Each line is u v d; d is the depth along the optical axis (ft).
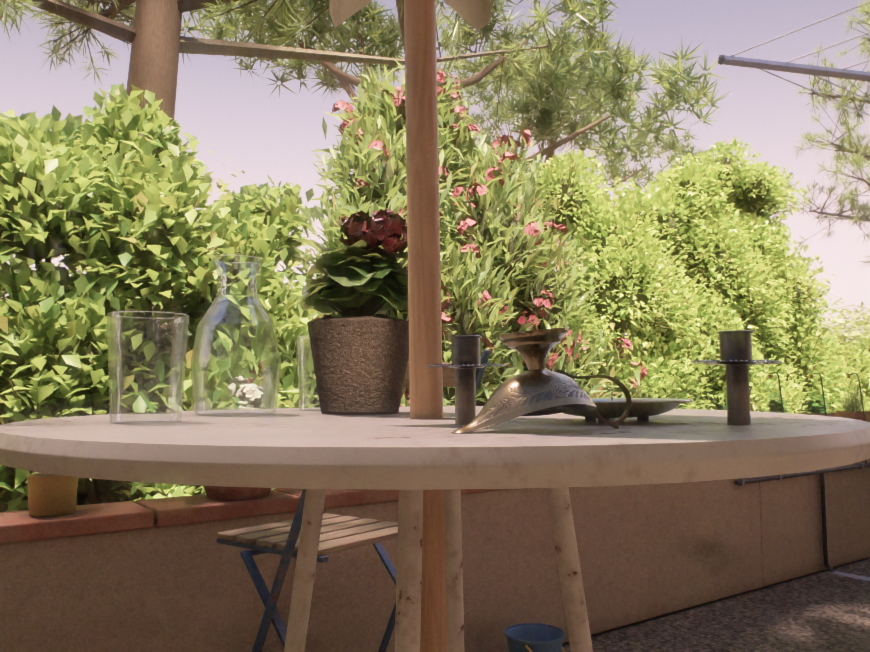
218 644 5.403
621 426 2.008
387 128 9.565
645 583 8.086
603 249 10.788
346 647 5.988
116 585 5.035
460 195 9.576
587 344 10.004
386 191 8.916
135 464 1.426
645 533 8.137
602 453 1.349
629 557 7.966
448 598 3.021
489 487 1.319
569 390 1.759
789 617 8.119
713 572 8.782
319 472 1.322
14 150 6.351
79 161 6.703
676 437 1.550
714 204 12.943
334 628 5.938
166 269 6.839
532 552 7.184
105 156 7.639
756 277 12.620
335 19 3.385
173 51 14.062
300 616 2.619
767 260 13.405
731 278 12.330
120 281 7.027
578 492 7.591
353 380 2.930
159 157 7.688
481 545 6.835
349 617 6.020
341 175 9.403
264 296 7.429
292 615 2.623
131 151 7.243
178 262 6.933
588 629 2.486
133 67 13.828
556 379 1.777
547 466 1.323
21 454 1.643
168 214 6.962
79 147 6.971
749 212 14.095
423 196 2.648
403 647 2.091
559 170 11.502
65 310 6.375
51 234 6.798
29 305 6.516
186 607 5.290
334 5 3.365
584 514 7.620
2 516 4.956
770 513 9.534
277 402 7.105
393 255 3.127
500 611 6.914
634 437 1.558
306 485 1.331
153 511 5.258
